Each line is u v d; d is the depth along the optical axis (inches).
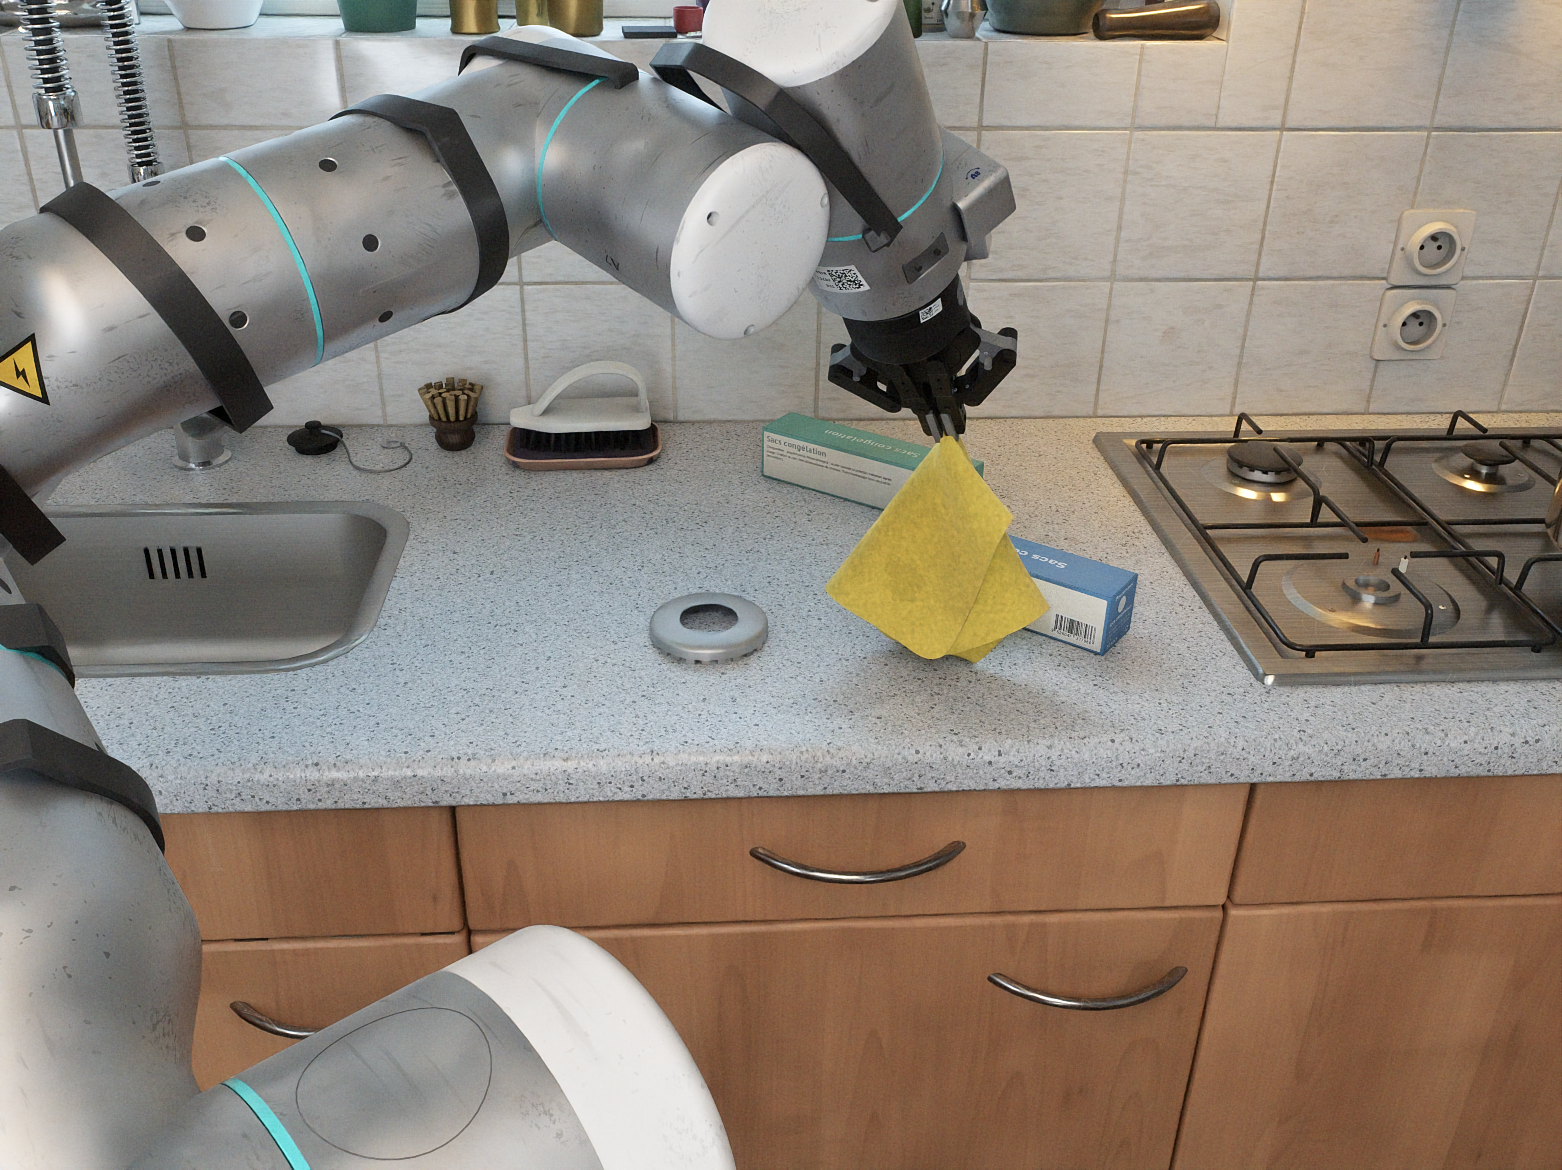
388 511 51.24
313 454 55.88
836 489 52.87
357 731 39.02
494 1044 14.31
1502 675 42.13
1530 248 58.30
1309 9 53.24
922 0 54.47
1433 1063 47.90
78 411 23.16
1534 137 56.12
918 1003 45.00
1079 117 54.59
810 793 39.06
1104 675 42.14
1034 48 53.27
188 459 54.44
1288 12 53.24
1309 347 59.74
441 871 41.24
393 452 56.28
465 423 55.65
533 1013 14.69
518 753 38.25
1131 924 43.99
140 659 53.02
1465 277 58.77
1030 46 53.22
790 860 41.08
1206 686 41.67
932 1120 47.62
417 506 51.88
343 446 56.75
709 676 41.79
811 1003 44.70
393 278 25.96
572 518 51.16
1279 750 39.45
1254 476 53.81
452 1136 13.49
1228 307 58.67
